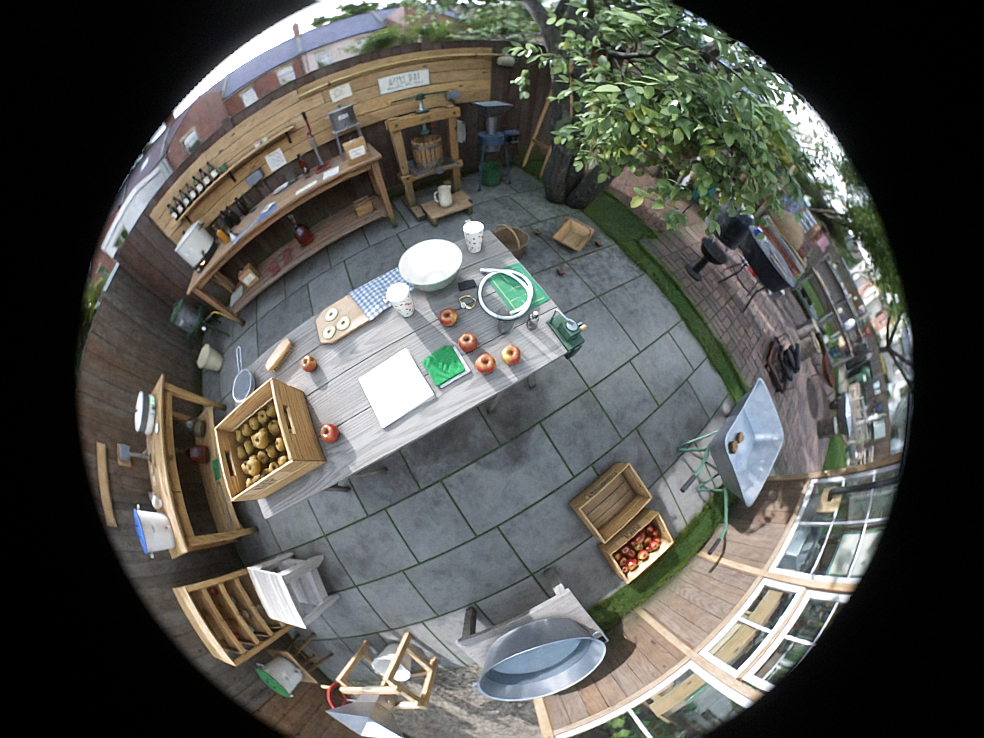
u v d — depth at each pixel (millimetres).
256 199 1241
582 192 2080
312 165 1383
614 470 1414
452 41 707
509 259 1047
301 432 688
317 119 951
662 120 443
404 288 821
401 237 2092
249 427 667
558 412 1631
